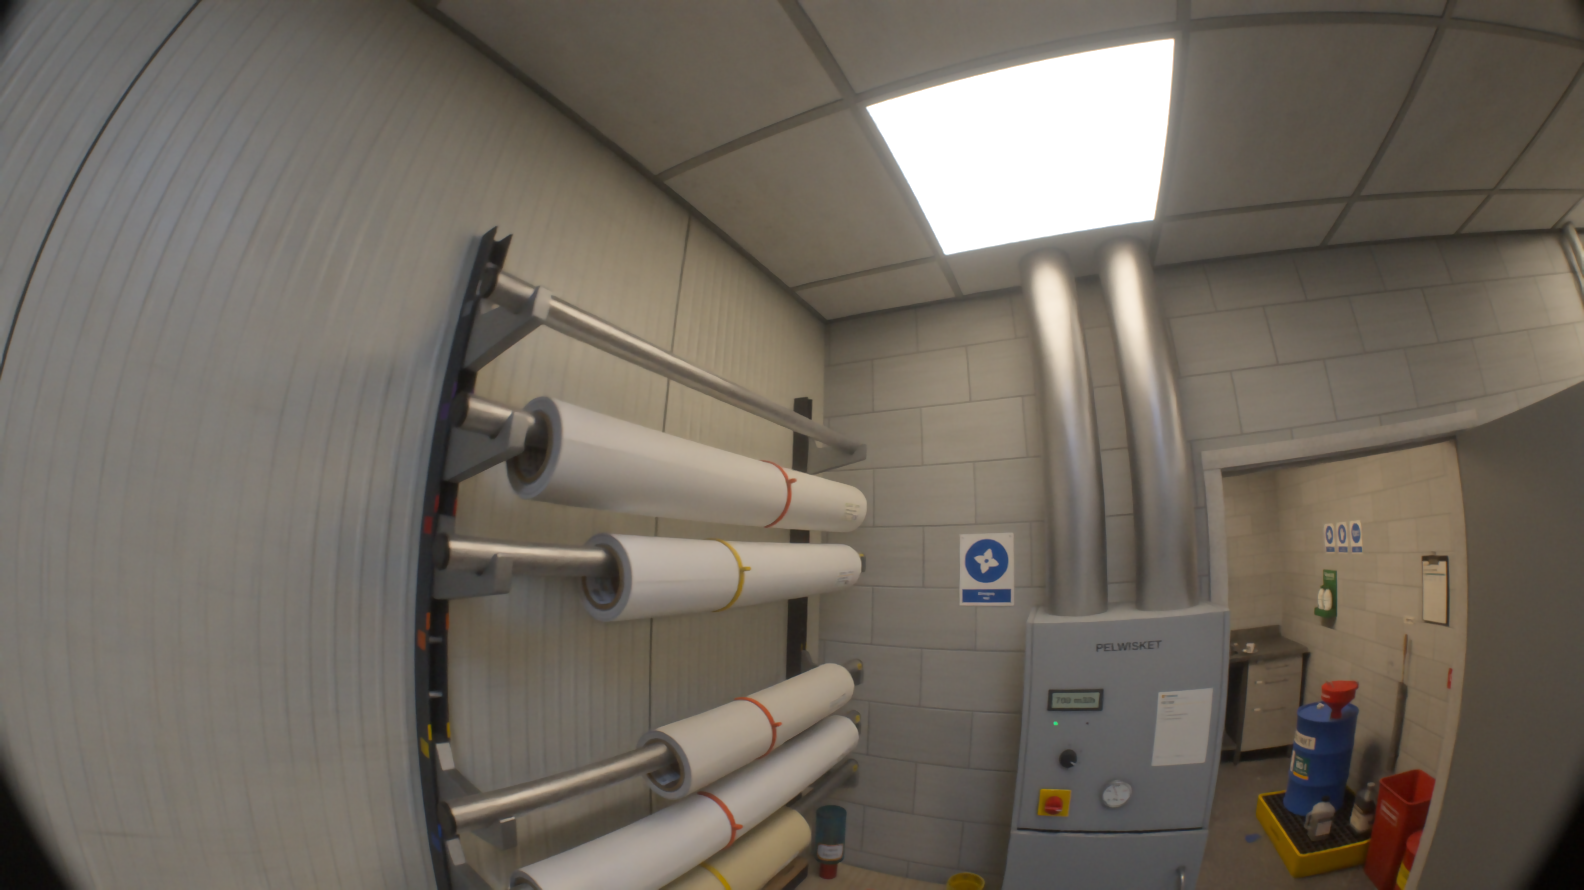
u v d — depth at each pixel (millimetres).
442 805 350
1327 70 498
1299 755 1520
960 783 1150
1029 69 702
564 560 551
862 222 1196
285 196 406
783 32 685
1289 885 979
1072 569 1013
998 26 636
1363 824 931
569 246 840
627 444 618
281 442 405
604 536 634
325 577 428
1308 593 2472
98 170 175
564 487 542
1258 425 1025
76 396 177
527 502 718
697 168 1014
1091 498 1042
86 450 186
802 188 1079
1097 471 1065
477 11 578
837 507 1135
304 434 432
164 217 265
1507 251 568
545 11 607
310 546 419
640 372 976
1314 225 910
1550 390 437
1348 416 882
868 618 1429
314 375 449
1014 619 1231
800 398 1509
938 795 1165
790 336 1546
